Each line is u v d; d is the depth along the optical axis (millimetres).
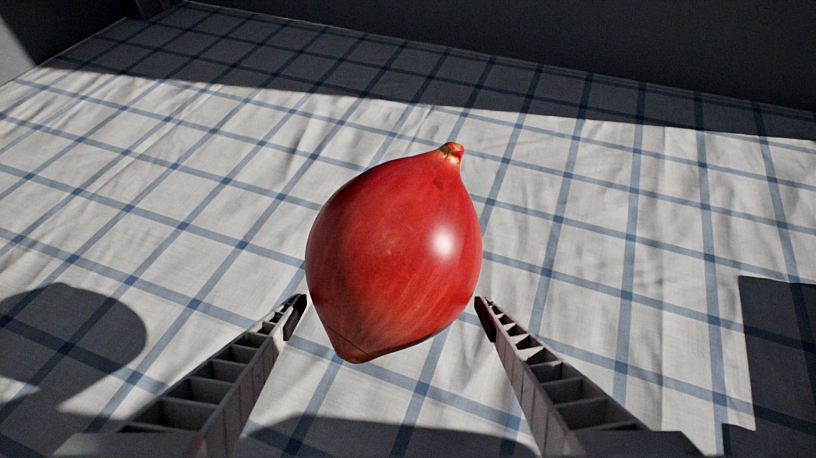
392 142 466
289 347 315
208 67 568
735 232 383
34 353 312
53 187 423
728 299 339
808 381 297
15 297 343
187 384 109
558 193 415
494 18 551
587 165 441
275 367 305
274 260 365
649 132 476
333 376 301
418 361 307
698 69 510
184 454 79
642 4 484
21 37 547
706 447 271
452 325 326
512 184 424
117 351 313
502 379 299
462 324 326
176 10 680
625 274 355
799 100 496
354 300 149
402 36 613
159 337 320
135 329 324
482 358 309
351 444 272
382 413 285
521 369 122
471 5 550
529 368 119
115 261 365
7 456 269
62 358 310
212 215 399
